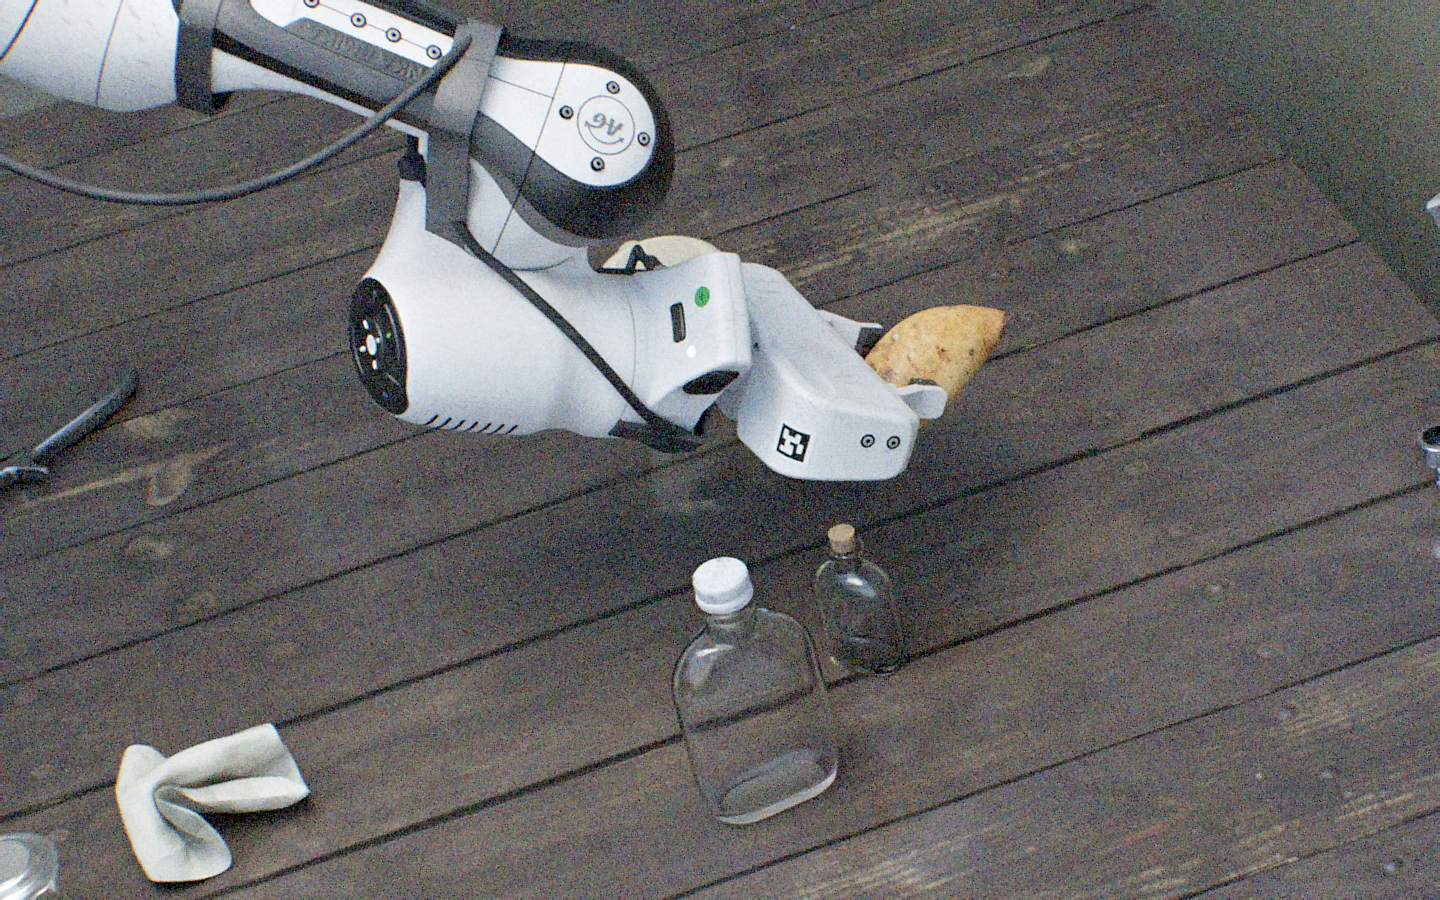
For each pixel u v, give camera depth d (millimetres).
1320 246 2028
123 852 1759
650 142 1598
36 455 2058
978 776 1693
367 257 2207
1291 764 1661
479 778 1758
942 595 1817
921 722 1734
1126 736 1699
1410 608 1742
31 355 2178
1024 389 1960
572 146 1577
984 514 1869
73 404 2122
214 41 1543
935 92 2256
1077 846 1640
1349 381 1912
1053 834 1649
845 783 1706
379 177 2290
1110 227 2085
